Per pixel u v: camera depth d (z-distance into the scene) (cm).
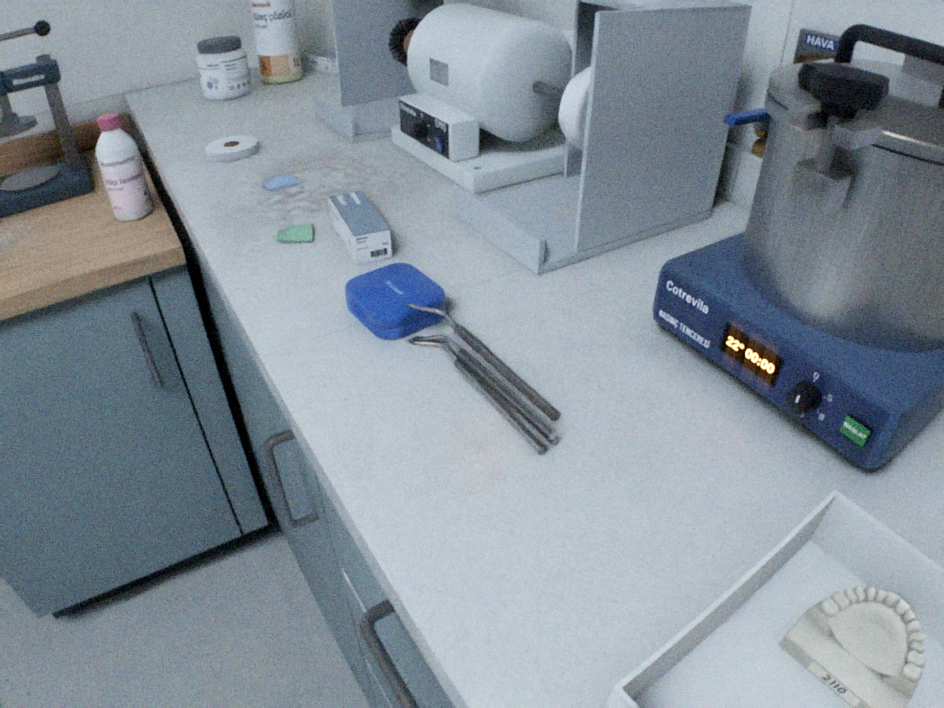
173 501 116.4
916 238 36.3
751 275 48.2
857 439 39.4
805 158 39.8
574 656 32.3
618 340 54.9
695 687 30.2
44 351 88.1
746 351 46.2
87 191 107.4
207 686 113.6
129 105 120.6
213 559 137.5
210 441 114.0
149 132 103.8
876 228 37.3
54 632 120.1
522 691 30.7
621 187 63.4
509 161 80.9
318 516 67.1
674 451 44.3
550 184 79.4
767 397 45.8
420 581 36.1
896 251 37.3
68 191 105.4
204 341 102.8
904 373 39.4
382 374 51.2
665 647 27.6
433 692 45.6
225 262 66.2
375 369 51.8
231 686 113.9
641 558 37.2
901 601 29.9
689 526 39.0
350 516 40.0
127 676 113.9
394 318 53.5
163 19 124.1
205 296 104.9
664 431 45.9
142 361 98.3
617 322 57.1
